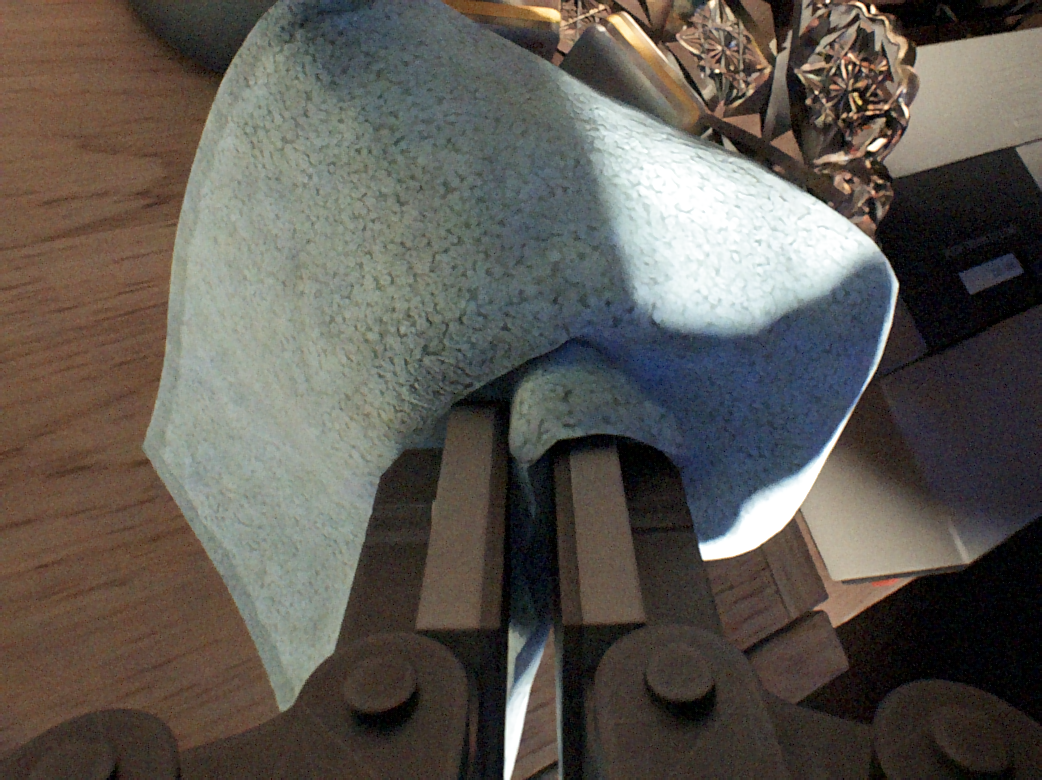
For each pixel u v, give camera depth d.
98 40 0.281
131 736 0.060
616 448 0.094
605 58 0.189
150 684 0.209
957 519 0.527
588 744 0.065
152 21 0.282
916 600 1.210
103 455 0.227
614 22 0.194
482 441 0.095
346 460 0.110
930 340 0.585
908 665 1.158
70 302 0.241
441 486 0.088
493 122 0.107
